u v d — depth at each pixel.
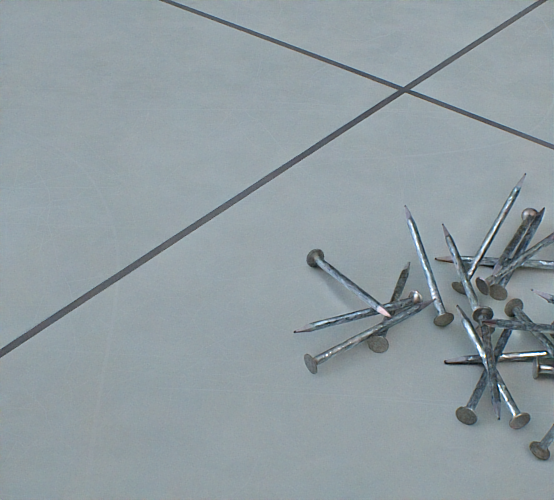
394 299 0.421
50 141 0.504
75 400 0.390
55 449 0.374
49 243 0.452
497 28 0.574
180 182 0.481
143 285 0.433
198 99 0.527
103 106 0.524
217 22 0.580
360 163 0.489
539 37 0.567
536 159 0.490
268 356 0.405
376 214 0.463
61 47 0.564
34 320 0.420
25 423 0.383
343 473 0.366
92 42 0.567
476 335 0.397
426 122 0.512
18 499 0.359
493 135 0.504
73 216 0.465
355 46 0.561
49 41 0.569
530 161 0.489
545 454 0.368
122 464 0.369
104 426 0.381
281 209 0.466
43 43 0.567
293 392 0.392
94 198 0.473
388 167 0.487
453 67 0.546
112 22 0.582
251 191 0.476
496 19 0.580
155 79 0.541
